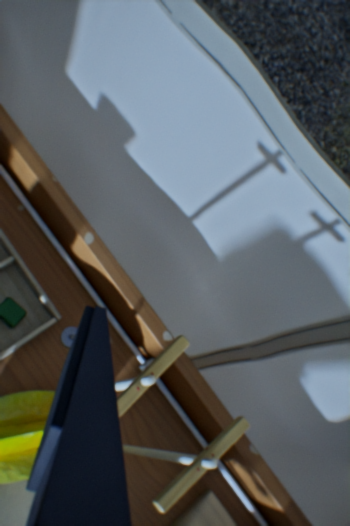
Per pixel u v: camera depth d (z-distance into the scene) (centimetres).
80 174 67.8
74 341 11.8
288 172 41.6
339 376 50.6
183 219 57.1
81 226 50.3
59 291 53.3
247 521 54.3
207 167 49.4
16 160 51.1
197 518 51.5
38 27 54.9
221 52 39.2
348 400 51.2
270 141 41.3
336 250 43.5
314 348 52.2
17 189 52.7
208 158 48.5
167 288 70.6
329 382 52.3
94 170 64.6
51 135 66.0
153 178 55.5
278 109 38.5
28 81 64.1
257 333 57.7
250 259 52.1
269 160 42.6
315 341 51.2
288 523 51.1
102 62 49.8
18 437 42.4
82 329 11.7
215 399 50.8
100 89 52.6
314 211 42.4
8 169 54.0
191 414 54.1
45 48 55.6
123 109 51.6
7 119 50.3
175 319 73.0
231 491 54.4
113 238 73.4
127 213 65.3
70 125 60.9
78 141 62.2
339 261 43.9
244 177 46.2
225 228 52.8
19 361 50.4
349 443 56.7
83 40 50.4
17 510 47.4
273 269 50.4
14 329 50.5
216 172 48.9
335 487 66.4
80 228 50.2
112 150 57.1
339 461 61.3
